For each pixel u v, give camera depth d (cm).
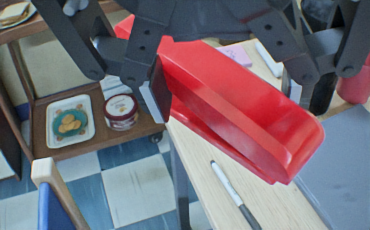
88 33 13.3
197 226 122.4
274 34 10.6
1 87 142.8
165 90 17.9
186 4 10.8
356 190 43.4
